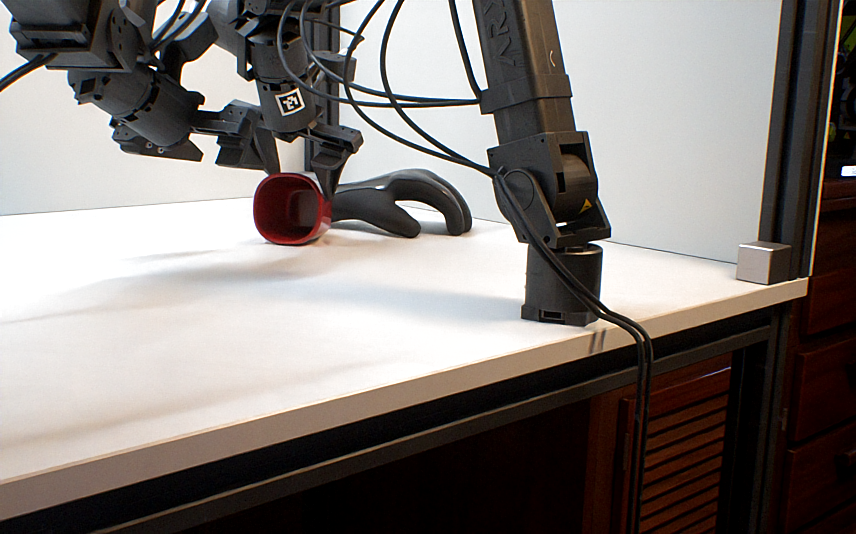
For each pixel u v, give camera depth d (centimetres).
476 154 130.9
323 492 163.1
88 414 53.7
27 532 47.1
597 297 77.0
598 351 75.4
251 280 89.2
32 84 123.0
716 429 147.9
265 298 82.3
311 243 109.4
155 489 51.6
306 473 58.6
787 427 166.7
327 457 60.3
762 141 100.3
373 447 62.2
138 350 66.1
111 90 82.6
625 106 112.2
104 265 94.1
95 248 102.8
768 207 96.4
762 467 102.0
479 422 68.7
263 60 95.9
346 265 97.4
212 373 61.5
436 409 65.5
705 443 145.2
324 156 101.8
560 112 76.5
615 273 97.2
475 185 131.7
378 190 117.3
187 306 78.8
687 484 145.2
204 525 162.9
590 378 77.7
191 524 53.6
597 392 78.1
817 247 162.5
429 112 136.7
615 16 111.7
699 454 145.3
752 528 101.7
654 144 109.9
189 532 161.2
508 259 103.1
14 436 50.2
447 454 150.5
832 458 176.5
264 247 106.1
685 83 106.1
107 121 130.5
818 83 92.5
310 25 148.3
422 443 65.1
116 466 48.7
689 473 144.4
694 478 146.7
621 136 113.1
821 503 176.8
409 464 158.1
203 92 139.5
